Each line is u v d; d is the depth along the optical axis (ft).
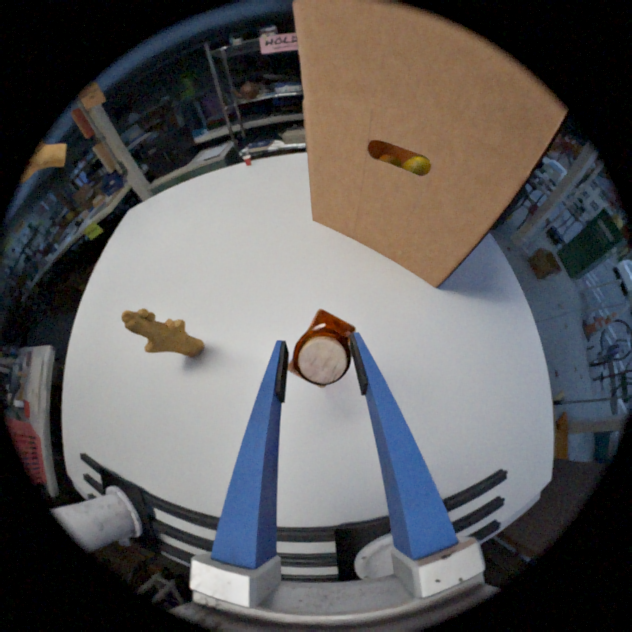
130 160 2.111
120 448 0.673
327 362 0.224
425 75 0.203
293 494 0.652
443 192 0.558
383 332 0.937
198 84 6.518
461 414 0.743
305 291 1.043
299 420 0.796
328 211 1.096
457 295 1.001
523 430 0.626
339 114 0.504
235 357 0.918
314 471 0.699
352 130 0.551
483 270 1.074
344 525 0.562
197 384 0.866
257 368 0.894
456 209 0.576
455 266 0.802
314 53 0.254
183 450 0.722
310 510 0.614
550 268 3.116
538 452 0.524
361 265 1.097
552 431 0.548
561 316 3.175
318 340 0.223
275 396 0.232
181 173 2.906
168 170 2.936
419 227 0.784
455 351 0.873
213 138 3.288
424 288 1.025
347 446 0.740
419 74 0.210
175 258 1.226
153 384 0.861
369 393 0.225
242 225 1.296
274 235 1.226
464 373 0.823
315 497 0.644
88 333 1.022
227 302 1.041
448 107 0.265
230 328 0.979
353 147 0.627
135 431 0.737
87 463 0.507
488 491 0.522
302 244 1.178
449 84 0.189
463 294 1.002
